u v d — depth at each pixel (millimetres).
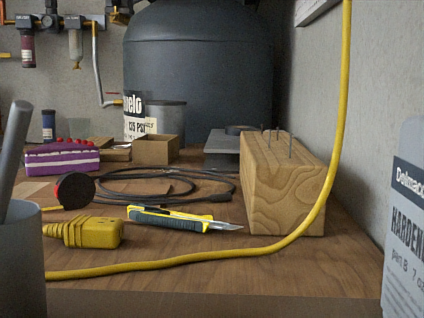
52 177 871
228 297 309
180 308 294
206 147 997
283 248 531
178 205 698
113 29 1870
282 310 293
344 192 744
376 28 593
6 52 1906
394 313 252
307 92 1154
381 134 562
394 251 254
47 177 871
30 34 1812
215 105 1393
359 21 676
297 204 561
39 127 1958
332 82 856
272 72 1549
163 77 1389
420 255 219
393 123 521
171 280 444
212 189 799
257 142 735
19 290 225
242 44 1391
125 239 552
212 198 709
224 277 453
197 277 452
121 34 1872
